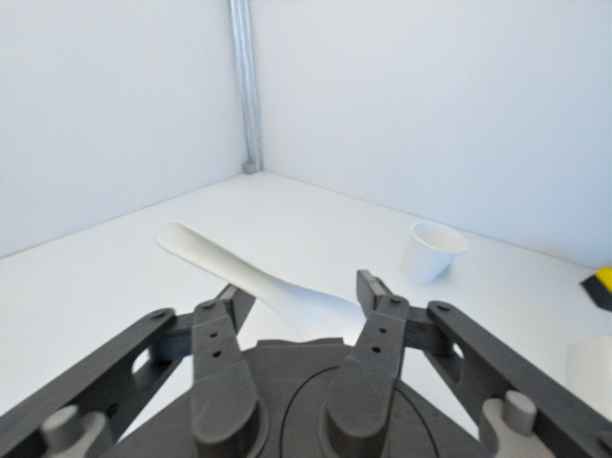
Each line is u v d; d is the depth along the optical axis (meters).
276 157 0.723
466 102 0.411
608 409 0.200
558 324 0.322
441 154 0.476
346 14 0.433
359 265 0.395
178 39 0.443
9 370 0.220
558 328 0.316
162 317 0.080
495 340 0.064
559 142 0.377
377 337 0.060
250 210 0.531
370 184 0.600
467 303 0.341
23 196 0.338
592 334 0.313
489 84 0.383
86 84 0.354
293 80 0.557
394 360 0.051
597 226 0.410
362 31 0.434
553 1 0.309
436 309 0.082
